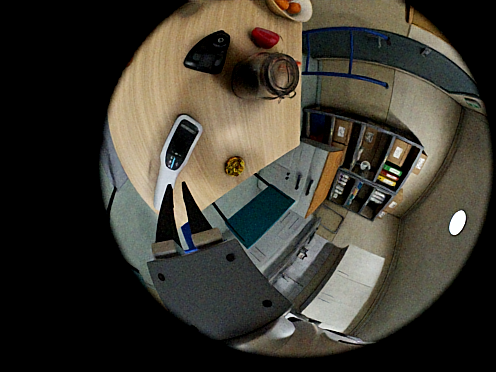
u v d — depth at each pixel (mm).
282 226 1417
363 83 1322
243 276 54
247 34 173
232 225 518
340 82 1521
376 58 810
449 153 775
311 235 1426
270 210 615
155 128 122
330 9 215
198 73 153
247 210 597
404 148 1114
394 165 1374
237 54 197
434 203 978
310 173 1126
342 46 759
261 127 384
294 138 567
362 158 1953
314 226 1382
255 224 544
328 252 1554
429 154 1086
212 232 74
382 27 226
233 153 333
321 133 2028
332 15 272
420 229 1056
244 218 560
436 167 1041
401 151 1159
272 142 457
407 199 1624
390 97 1181
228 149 314
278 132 462
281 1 105
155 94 90
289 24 228
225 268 53
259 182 1559
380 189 1552
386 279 928
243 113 307
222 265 54
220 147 289
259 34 173
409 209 1633
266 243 1215
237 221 540
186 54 99
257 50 229
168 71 89
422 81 706
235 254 67
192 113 189
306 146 1111
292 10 161
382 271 1089
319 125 2047
